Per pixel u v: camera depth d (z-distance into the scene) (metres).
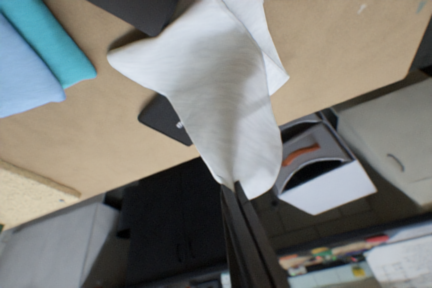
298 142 0.826
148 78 0.186
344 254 1.300
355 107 1.396
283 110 0.263
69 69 0.166
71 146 0.253
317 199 0.884
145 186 1.726
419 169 1.066
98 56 0.177
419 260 1.253
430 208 0.967
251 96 0.137
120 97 0.211
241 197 0.106
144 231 1.485
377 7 0.183
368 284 1.317
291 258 1.134
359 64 0.226
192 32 0.153
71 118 0.221
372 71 0.237
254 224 0.088
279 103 0.252
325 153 0.737
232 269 0.107
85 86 0.196
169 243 1.361
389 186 1.176
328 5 0.175
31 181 0.274
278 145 0.150
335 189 0.828
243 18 0.162
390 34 0.205
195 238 1.312
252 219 0.091
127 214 1.819
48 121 0.220
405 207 1.108
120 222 1.799
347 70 0.230
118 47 0.174
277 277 0.067
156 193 1.639
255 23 0.168
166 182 1.663
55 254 1.687
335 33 0.194
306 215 1.665
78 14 0.152
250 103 0.135
